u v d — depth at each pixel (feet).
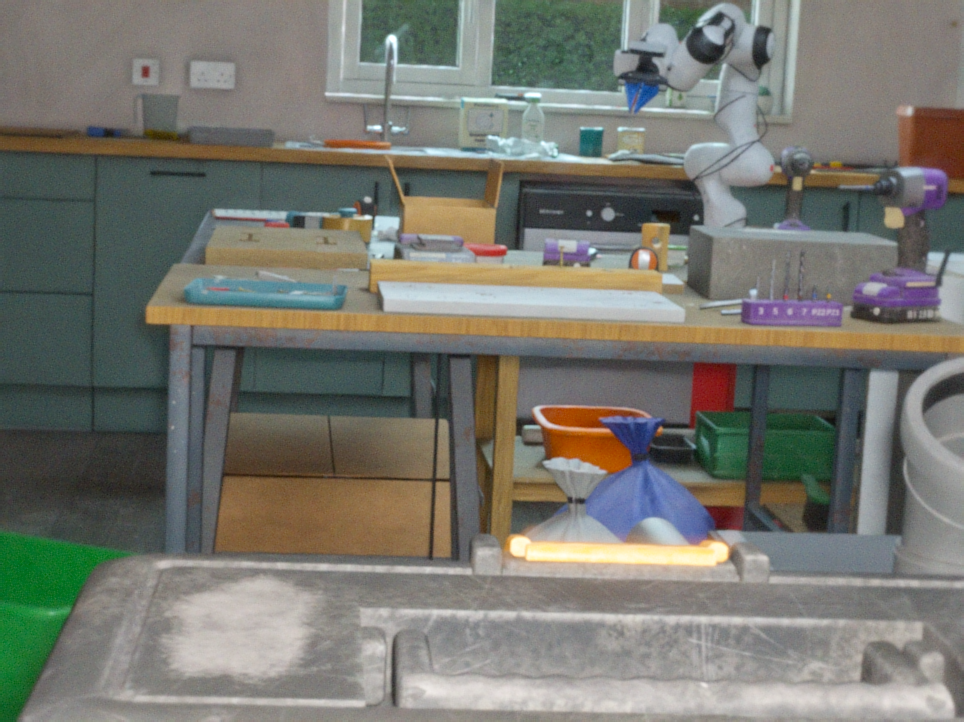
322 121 21.173
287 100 21.103
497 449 14.355
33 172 19.095
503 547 14.472
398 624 1.926
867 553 5.034
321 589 1.982
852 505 14.109
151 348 19.467
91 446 18.930
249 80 21.032
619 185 20.716
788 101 21.810
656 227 14.779
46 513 16.027
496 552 2.078
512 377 14.284
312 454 12.871
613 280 9.482
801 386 20.172
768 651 1.960
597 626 1.942
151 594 1.948
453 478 11.575
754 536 5.166
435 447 10.757
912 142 20.039
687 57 15.493
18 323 19.303
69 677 1.653
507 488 14.406
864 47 21.621
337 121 21.189
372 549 12.343
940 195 9.245
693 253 10.324
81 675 1.660
